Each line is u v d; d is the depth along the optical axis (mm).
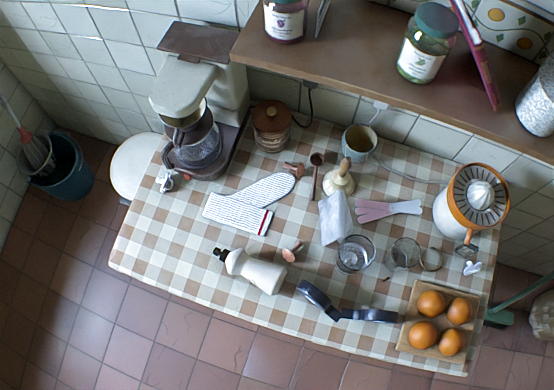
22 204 1788
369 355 882
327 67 606
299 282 944
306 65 607
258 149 1064
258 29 633
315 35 623
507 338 1584
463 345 852
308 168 1046
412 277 948
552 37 555
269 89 1049
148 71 1143
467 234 857
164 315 1626
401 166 1052
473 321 892
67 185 1621
